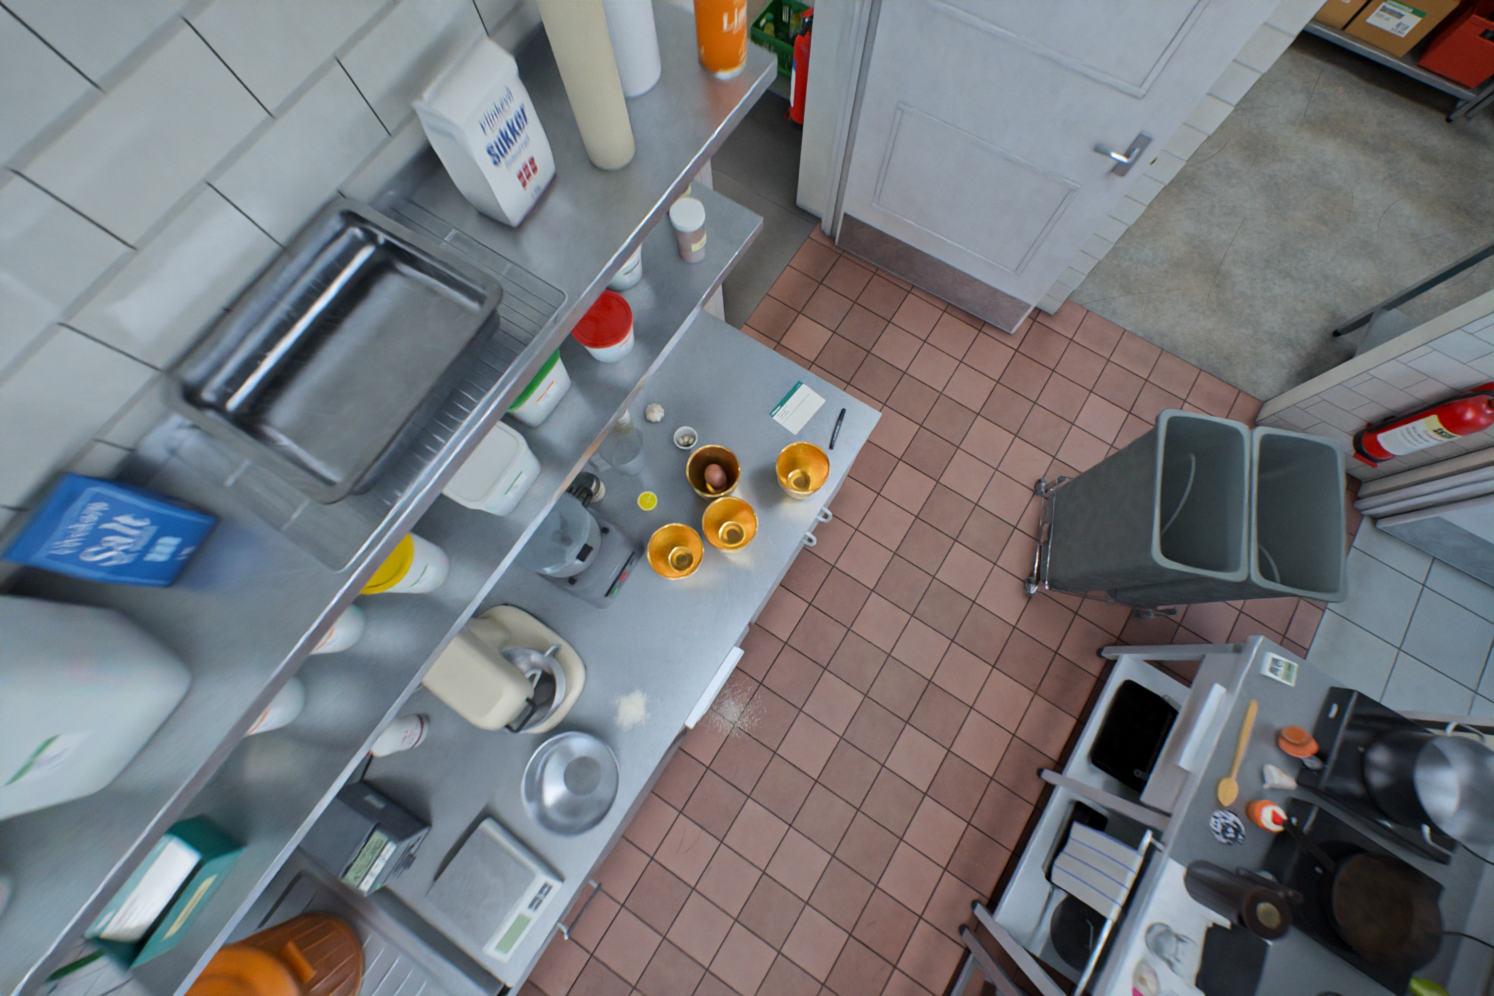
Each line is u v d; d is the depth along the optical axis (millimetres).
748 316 2814
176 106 550
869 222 2648
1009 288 2546
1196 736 1617
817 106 2397
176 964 879
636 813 2294
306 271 703
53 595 671
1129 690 2207
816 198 2844
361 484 648
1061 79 1743
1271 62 1616
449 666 1196
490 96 649
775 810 2296
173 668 634
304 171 673
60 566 577
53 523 564
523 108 697
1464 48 2856
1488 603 2490
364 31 650
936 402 2708
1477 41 2815
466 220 792
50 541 566
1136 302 2833
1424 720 1840
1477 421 1966
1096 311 2821
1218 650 1796
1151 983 1391
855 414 1725
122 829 613
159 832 632
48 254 530
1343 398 2334
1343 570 1640
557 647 1530
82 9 471
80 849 609
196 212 607
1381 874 1419
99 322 588
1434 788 1465
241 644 658
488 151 679
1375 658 2435
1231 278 2864
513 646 1530
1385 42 2997
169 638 660
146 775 626
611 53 682
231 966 1166
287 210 680
